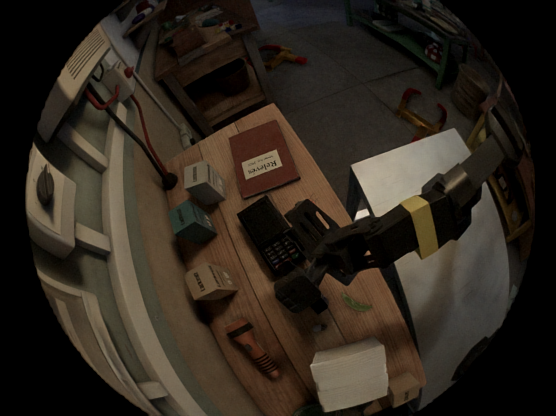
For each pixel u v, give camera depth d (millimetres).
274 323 485
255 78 1531
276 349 458
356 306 453
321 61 1824
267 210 549
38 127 109
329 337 447
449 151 620
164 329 328
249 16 2056
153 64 1064
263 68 1269
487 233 488
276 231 531
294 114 1628
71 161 259
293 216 325
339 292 484
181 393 203
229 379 411
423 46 1482
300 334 463
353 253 273
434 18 879
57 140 211
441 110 1408
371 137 1438
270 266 512
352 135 1471
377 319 439
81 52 145
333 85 1675
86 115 328
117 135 421
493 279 419
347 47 1864
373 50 1795
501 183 924
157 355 233
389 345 404
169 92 1231
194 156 708
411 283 517
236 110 1499
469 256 488
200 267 449
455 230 213
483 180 194
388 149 1383
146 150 540
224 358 468
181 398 191
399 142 1384
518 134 151
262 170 619
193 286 436
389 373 367
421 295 496
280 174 604
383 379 257
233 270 551
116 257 283
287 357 446
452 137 635
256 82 1509
